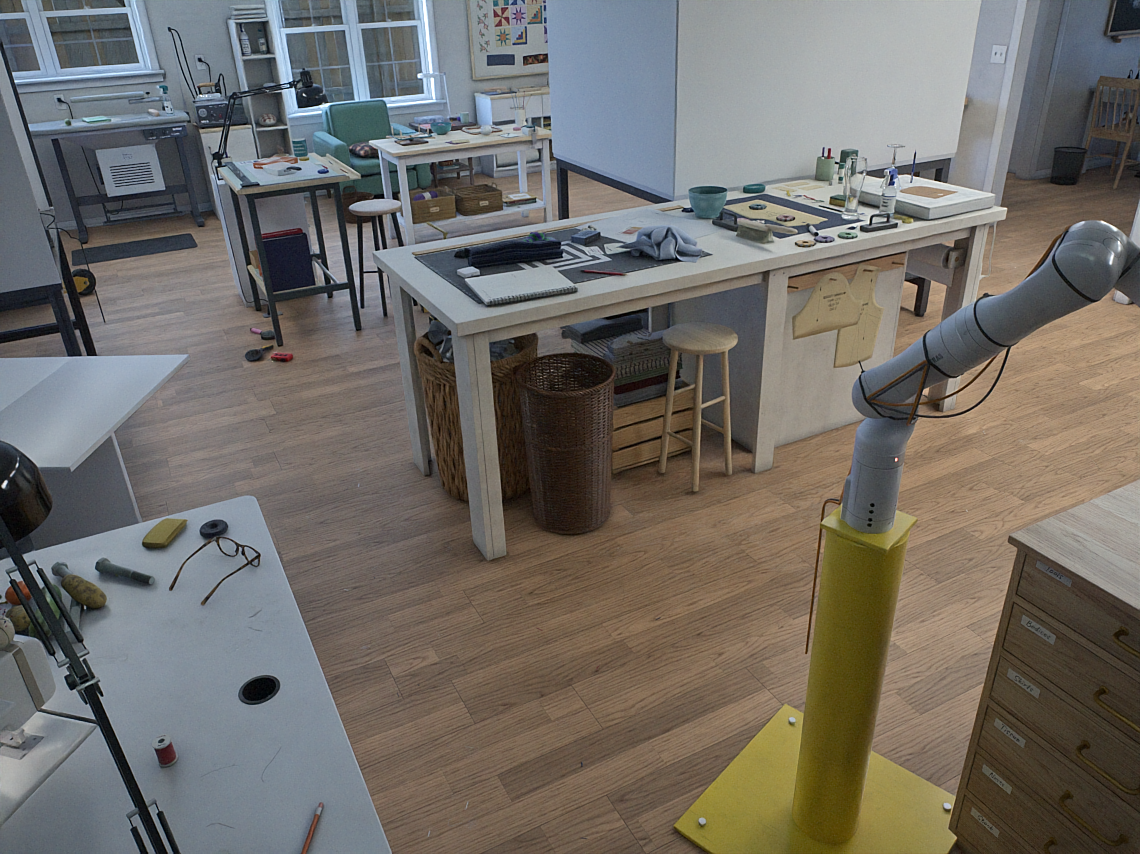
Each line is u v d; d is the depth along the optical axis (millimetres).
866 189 3719
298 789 1363
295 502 3505
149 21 7235
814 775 1987
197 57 7491
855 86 4169
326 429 4060
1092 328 4808
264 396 4404
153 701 1541
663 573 3014
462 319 2661
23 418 2564
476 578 3026
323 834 1290
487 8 8413
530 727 2424
